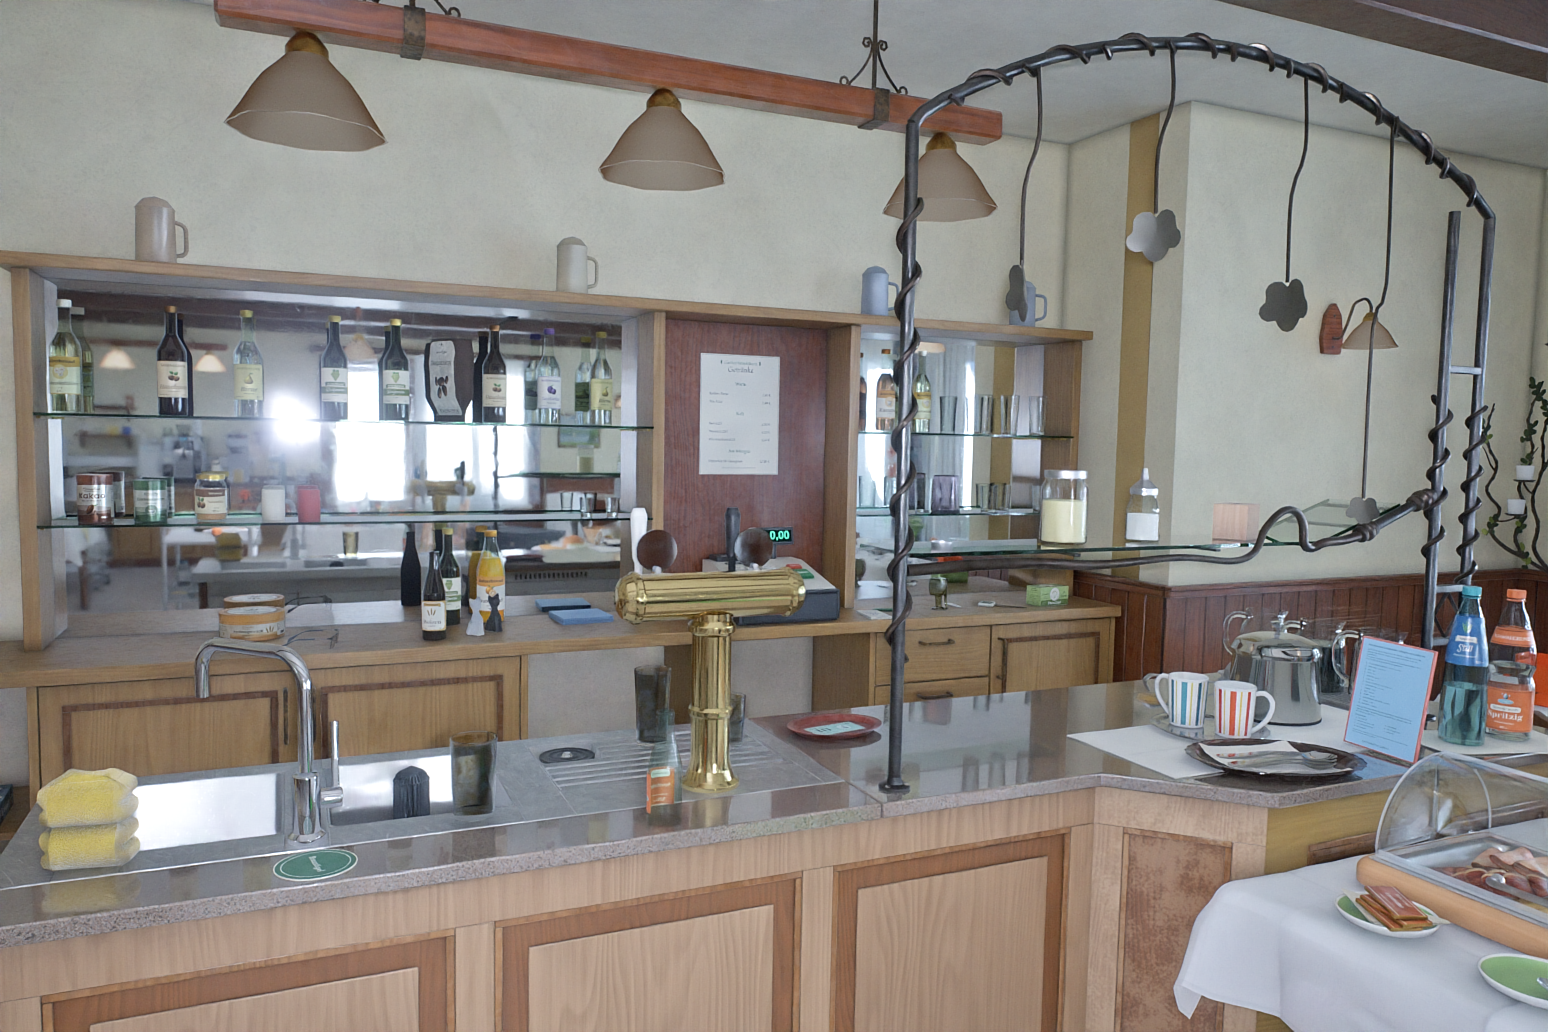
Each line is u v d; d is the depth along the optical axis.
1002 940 1.947
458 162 3.386
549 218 3.515
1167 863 1.978
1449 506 4.491
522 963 1.588
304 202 3.215
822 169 3.903
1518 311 4.578
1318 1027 1.675
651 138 2.465
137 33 3.009
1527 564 4.494
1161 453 3.905
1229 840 1.930
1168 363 3.868
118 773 1.479
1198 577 3.940
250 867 1.475
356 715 2.962
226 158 3.122
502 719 3.123
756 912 1.736
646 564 1.823
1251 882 1.857
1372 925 1.651
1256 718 2.349
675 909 1.682
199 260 3.114
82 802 1.436
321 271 3.248
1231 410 3.943
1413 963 1.575
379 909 1.490
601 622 3.454
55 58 2.936
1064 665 3.969
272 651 1.569
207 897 1.378
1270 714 2.181
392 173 3.309
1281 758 1.998
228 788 1.853
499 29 2.363
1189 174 3.775
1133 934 2.007
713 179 2.665
